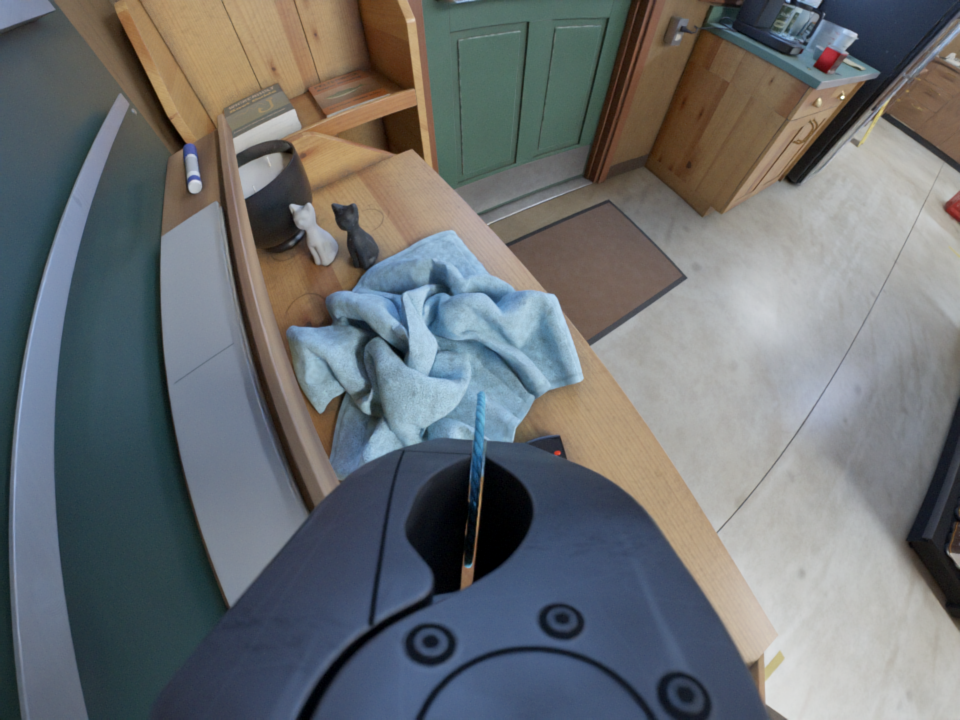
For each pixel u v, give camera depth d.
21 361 0.091
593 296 1.354
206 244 0.240
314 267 0.500
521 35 0.833
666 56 1.032
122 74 0.290
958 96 1.823
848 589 0.774
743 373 1.192
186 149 0.309
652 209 1.580
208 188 0.292
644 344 1.267
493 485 0.086
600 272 1.403
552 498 0.062
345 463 0.356
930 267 1.438
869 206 1.709
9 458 0.073
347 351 0.380
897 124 2.512
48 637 0.051
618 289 1.366
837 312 1.297
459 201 0.543
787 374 1.174
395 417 0.348
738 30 0.874
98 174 0.163
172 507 0.150
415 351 0.345
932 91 2.008
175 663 0.093
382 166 0.596
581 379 0.387
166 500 0.148
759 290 1.362
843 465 0.979
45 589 0.057
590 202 1.595
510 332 0.391
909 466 0.927
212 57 0.459
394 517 0.053
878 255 1.479
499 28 0.786
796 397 1.127
